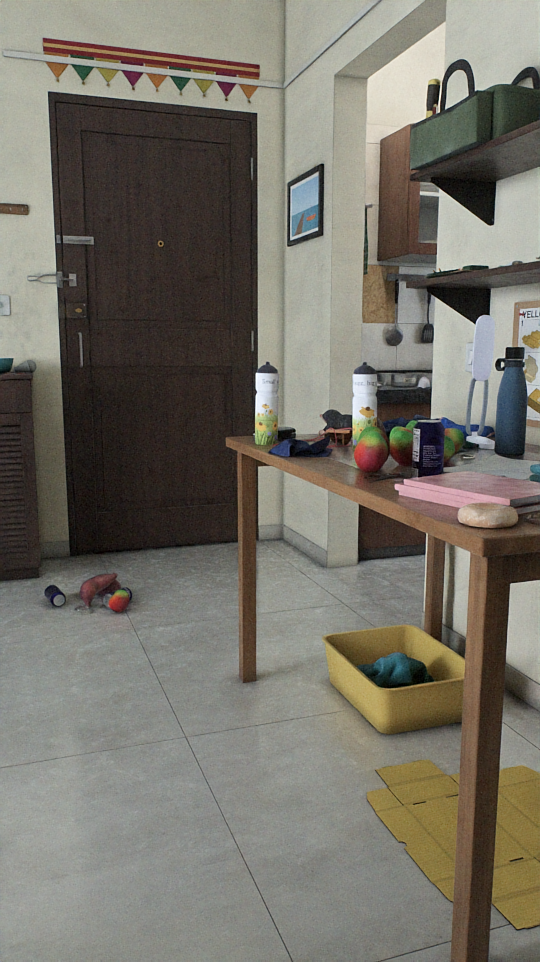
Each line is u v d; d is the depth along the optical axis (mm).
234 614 2945
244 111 3687
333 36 3153
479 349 2041
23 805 1715
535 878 1474
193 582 3347
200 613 2956
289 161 3725
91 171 3512
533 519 1139
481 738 1148
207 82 3604
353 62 3052
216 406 3891
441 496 1290
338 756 1921
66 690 2291
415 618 2901
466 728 1172
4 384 3187
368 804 1719
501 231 2202
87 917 1377
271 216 3814
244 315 3856
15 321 3509
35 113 3392
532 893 1434
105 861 1528
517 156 1923
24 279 3492
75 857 1540
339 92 3213
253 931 1344
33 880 1473
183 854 1549
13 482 3275
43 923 1363
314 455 1856
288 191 3709
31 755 1925
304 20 3453
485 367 2054
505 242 2188
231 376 3896
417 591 3223
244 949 1304
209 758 1911
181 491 3906
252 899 1422
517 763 1888
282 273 3882
